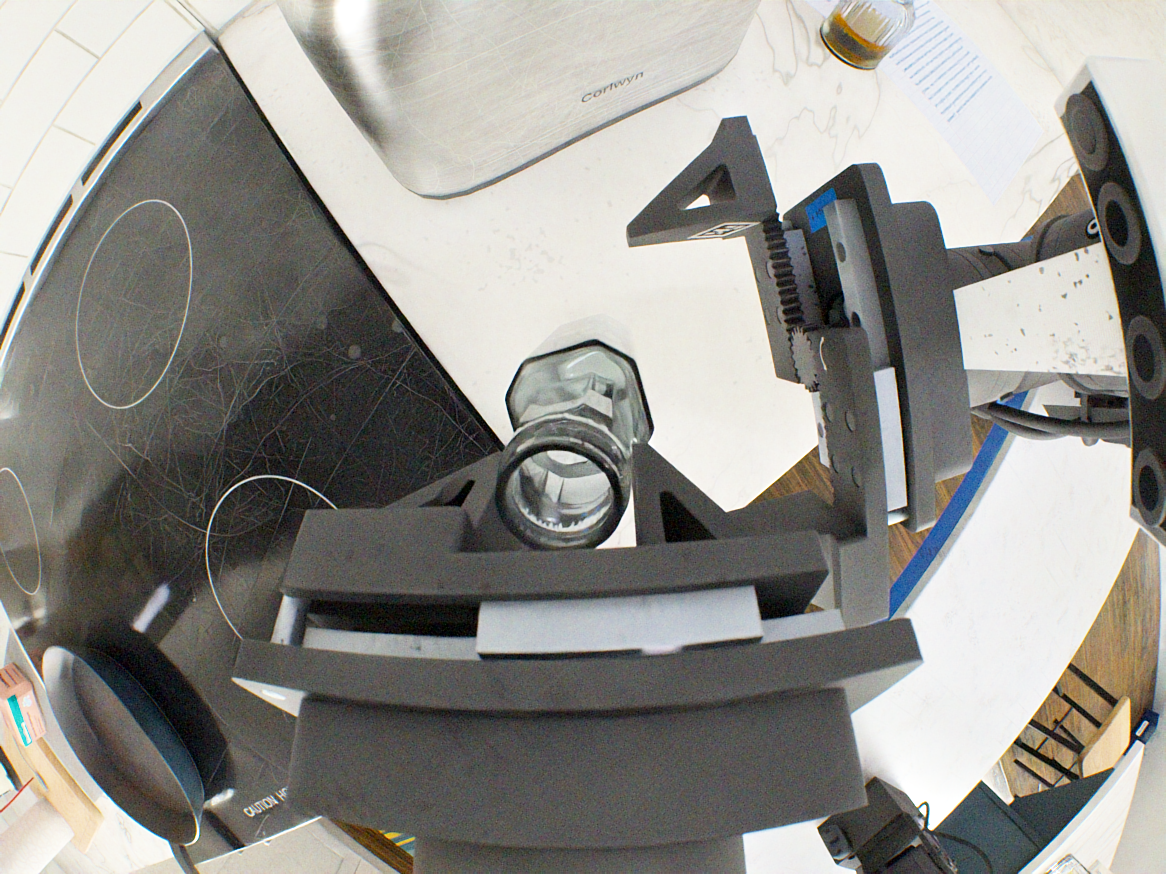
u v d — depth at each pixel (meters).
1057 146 0.305
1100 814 0.431
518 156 0.264
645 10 0.176
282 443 0.294
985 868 0.542
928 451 0.119
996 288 0.096
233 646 0.305
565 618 0.068
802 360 0.152
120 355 0.280
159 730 0.283
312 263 0.285
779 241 0.152
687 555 0.071
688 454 0.314
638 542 0.115
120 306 0.276
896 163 0.302
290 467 0.296
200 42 0.242
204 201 0.274
